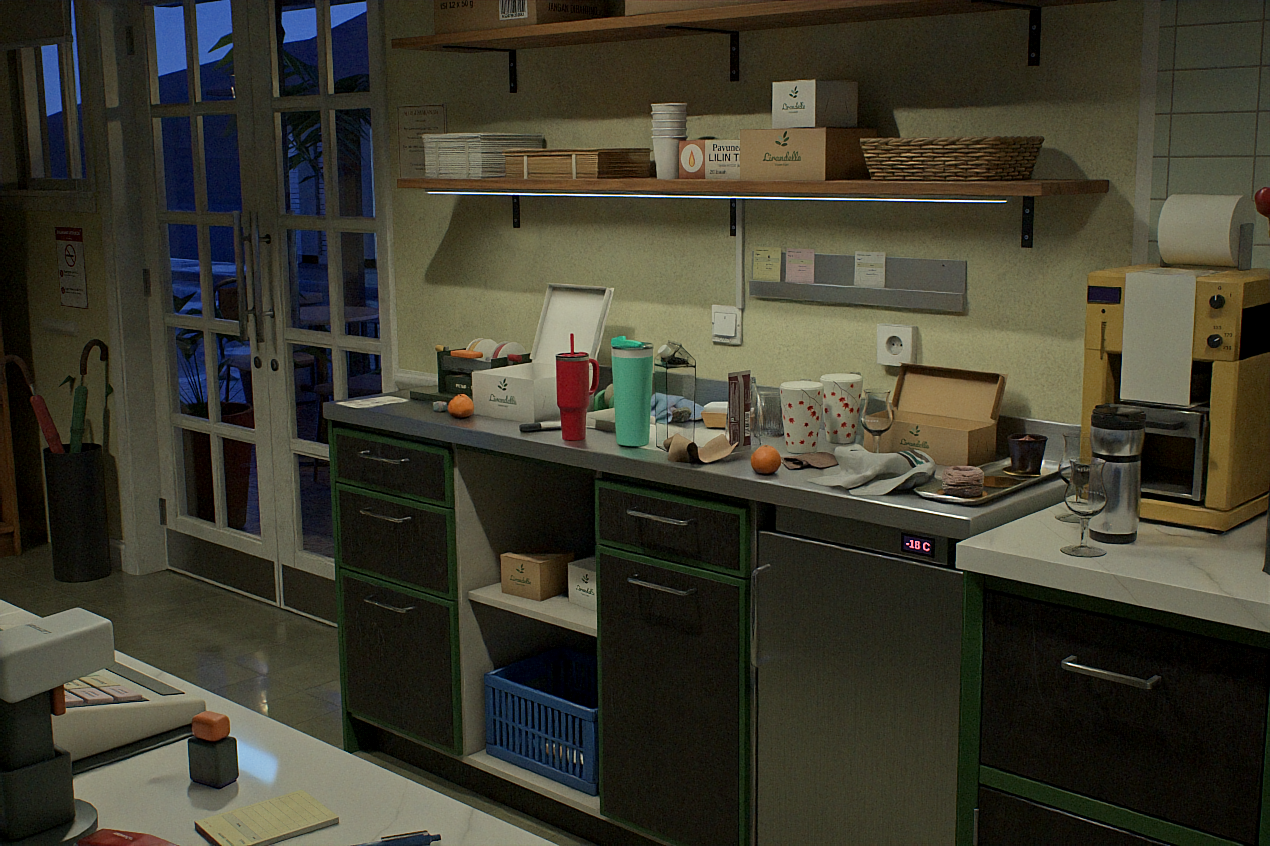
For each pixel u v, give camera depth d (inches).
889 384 120.32
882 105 117.12
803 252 124.13
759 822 111.83
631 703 118.51
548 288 139.36
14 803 49.51
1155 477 95.12
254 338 190.51
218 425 200.23
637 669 117.49
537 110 143.73
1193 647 80.30
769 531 107.37
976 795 91.25
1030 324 110.98
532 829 130.90
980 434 109.43
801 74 122.00
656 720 116.83
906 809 102.27
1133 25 102.47
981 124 111.45
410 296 161.17
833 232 122.01
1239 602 77.01
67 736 56.60
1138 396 91.40
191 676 170.44
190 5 190.72
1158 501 91.78
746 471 108.74
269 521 194.12
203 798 54.07
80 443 208.23
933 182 103.36
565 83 140.64
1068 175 107.26
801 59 121.79
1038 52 107.32
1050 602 85.98
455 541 132.03
